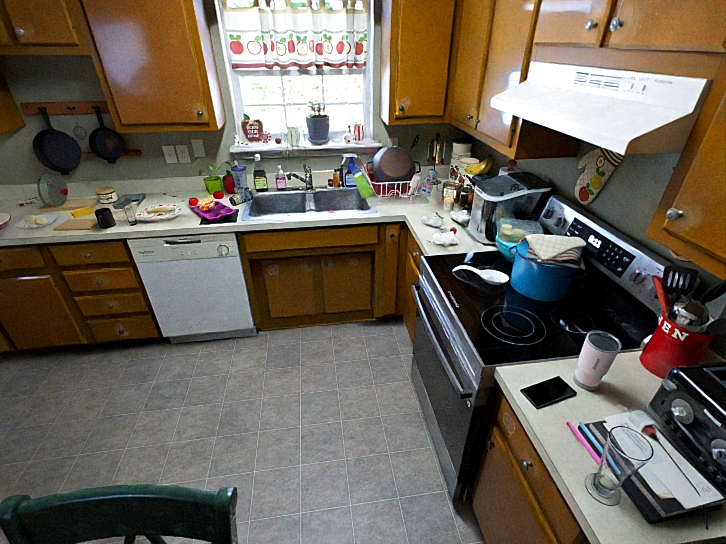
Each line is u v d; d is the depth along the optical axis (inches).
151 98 82.21
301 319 109.97
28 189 99.36
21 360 100.38
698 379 37.88
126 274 89.85
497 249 76.54
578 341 53.29
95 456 77.43
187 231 85.73
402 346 104.35
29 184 98.78
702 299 43.74
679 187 37.18
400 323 112.69
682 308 41.04
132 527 34.48
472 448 59.20
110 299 92.73
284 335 108.31
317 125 98.36
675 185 37.57
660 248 53.05
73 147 95.28
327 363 99.01
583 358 44.73
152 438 80.78
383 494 70.78
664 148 36.37
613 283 58.29
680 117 34.94
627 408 43.95
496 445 52.61
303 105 102.17
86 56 87.11
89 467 75.48
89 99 91.54
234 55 91.92
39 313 91.98
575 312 58.86
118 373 96.35
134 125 85.16
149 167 101.52
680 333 44.25
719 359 45.58
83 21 74.50
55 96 90.28
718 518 34.05
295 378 94.71
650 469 36.11
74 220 87.88
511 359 50.35
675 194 37.64
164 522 34.19
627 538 32.68
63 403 88.60
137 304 94.53
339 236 92.63
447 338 62.13
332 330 110.09
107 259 87.22
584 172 65.51
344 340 106.46
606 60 44.82
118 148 96.76
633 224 57.17
